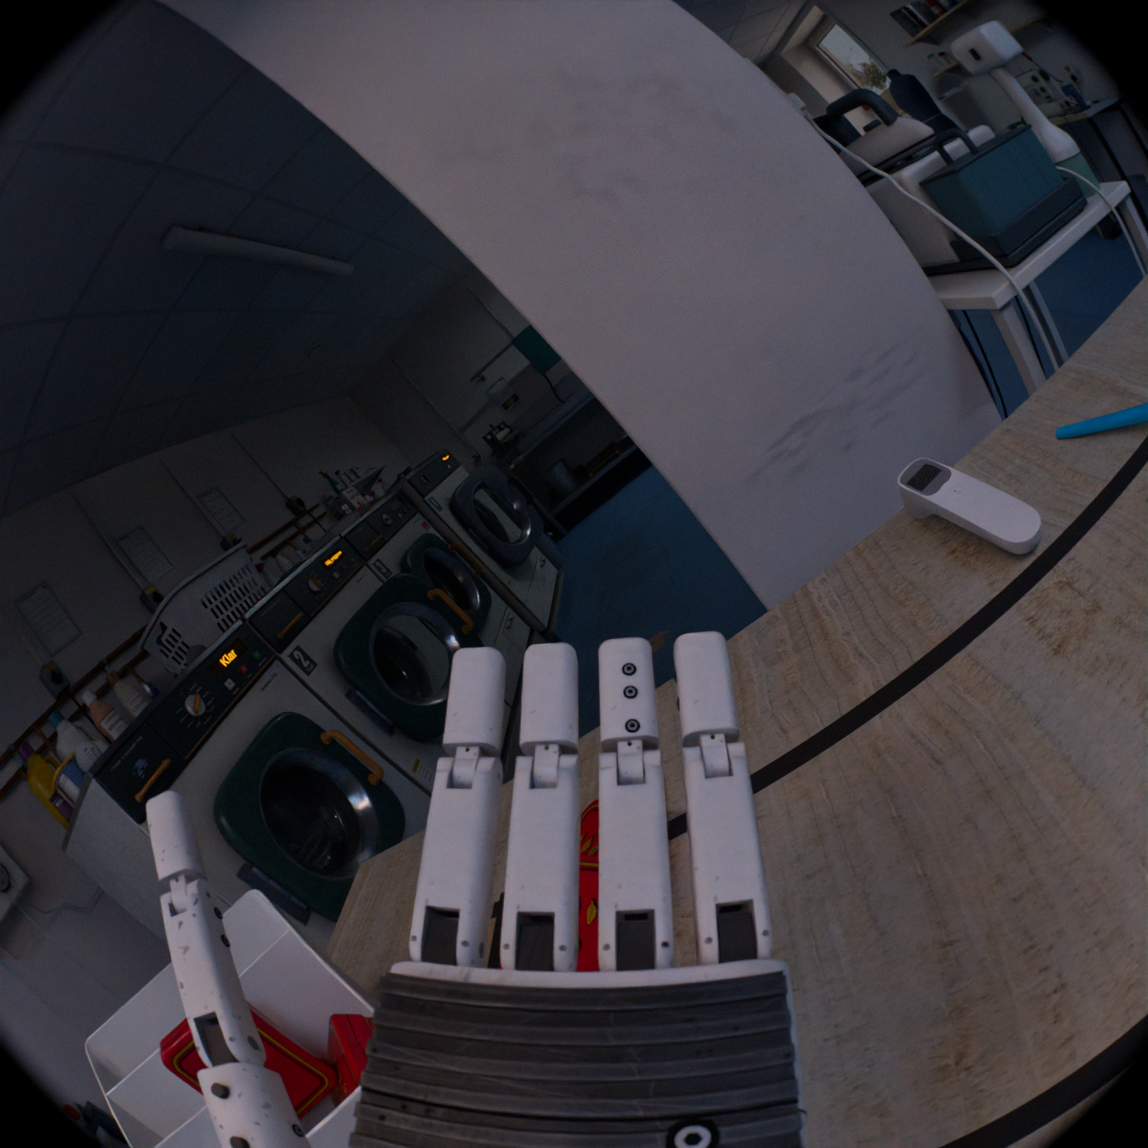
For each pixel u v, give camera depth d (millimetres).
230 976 90
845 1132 117
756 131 492
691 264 569
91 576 1815
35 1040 485
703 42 440
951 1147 77
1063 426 314
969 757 231
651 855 109
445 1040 71
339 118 493
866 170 649
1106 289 1360
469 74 473
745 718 398
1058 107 1114
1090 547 241
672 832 357
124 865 888
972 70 382
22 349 996
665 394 631
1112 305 1279
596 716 2149
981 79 1660
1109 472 255
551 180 535
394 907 513
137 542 2156
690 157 515
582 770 498
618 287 585
